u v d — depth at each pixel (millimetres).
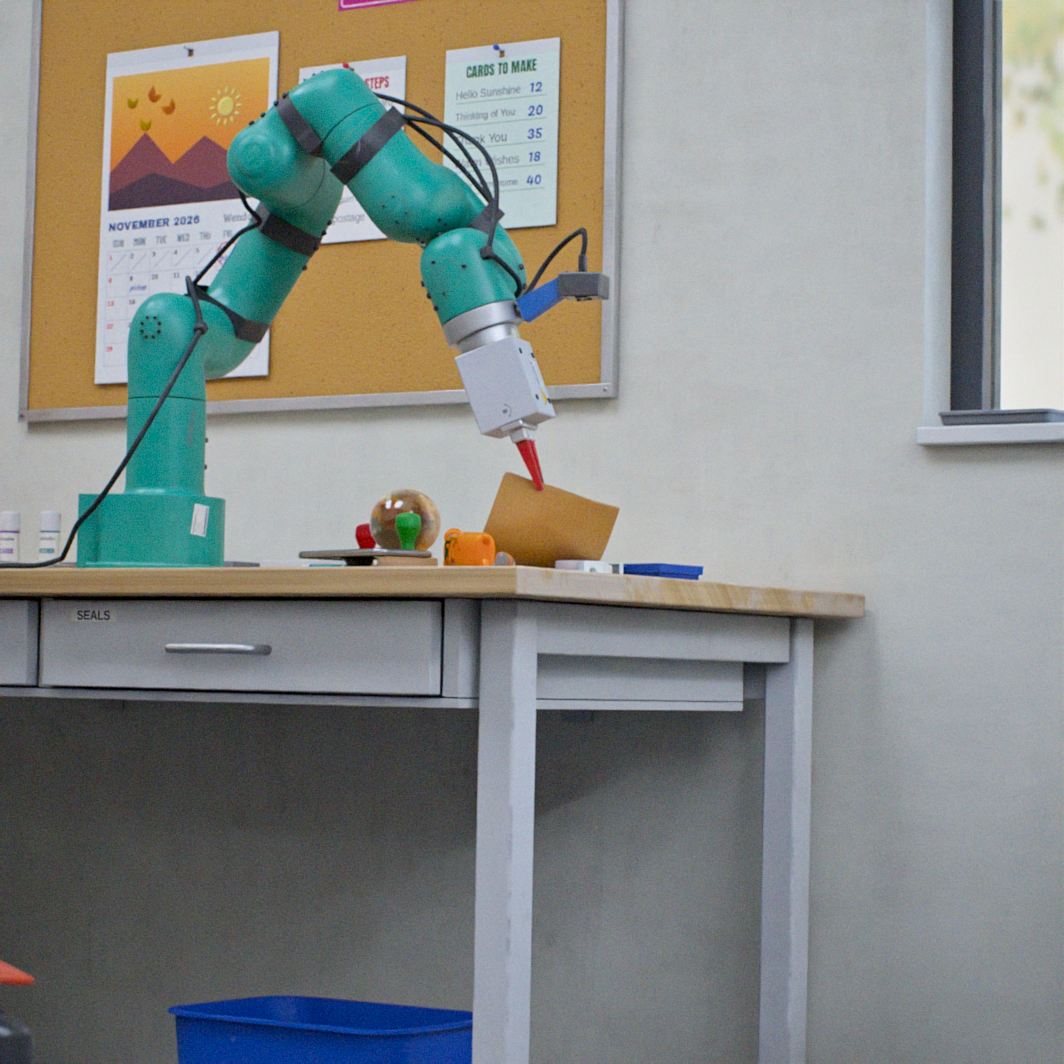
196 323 3035
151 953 3785
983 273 3285
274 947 3679
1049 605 3150
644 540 3425
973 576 3200
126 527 2987
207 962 3735
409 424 3613
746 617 3150
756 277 3365
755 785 3329
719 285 3390
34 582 2992
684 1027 3360
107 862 3833
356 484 3650
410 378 3601
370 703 2832
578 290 2904
